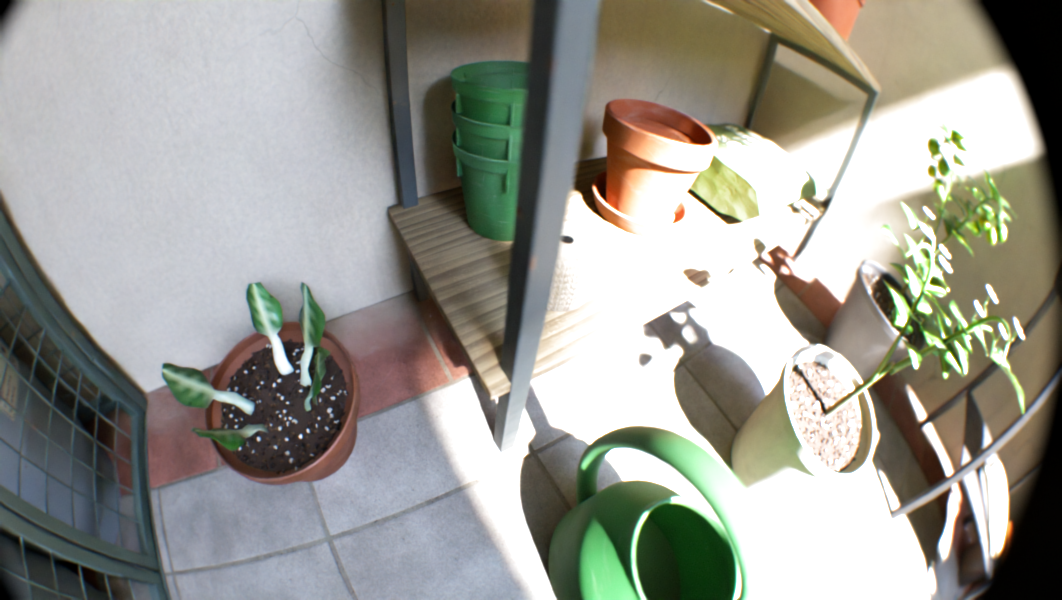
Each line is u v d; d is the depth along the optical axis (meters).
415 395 0.530
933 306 0.421
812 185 0.543
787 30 0.333
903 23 0.225
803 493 0.402
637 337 0.613
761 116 0.768
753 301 0.683
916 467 0.363
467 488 0.443
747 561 0.139
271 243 0.455
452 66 0.410
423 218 0.484
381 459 0.461
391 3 0.291
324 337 0.461
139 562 0.231
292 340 0.460
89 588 0.136
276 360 0.416
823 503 0.382
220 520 0.360
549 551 0.380
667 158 0.376
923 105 0.294
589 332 0.371
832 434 0.313
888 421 0.459
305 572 0.340
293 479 0.328
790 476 0.326
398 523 0.404
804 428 0.326
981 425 0.201
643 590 0.314
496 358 0.347
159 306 0.398
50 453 0.181
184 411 0.461
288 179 0.409
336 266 0.544
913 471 0.359
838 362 0.373
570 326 0.375
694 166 0.382
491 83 0.395
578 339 0.365
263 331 0.403
